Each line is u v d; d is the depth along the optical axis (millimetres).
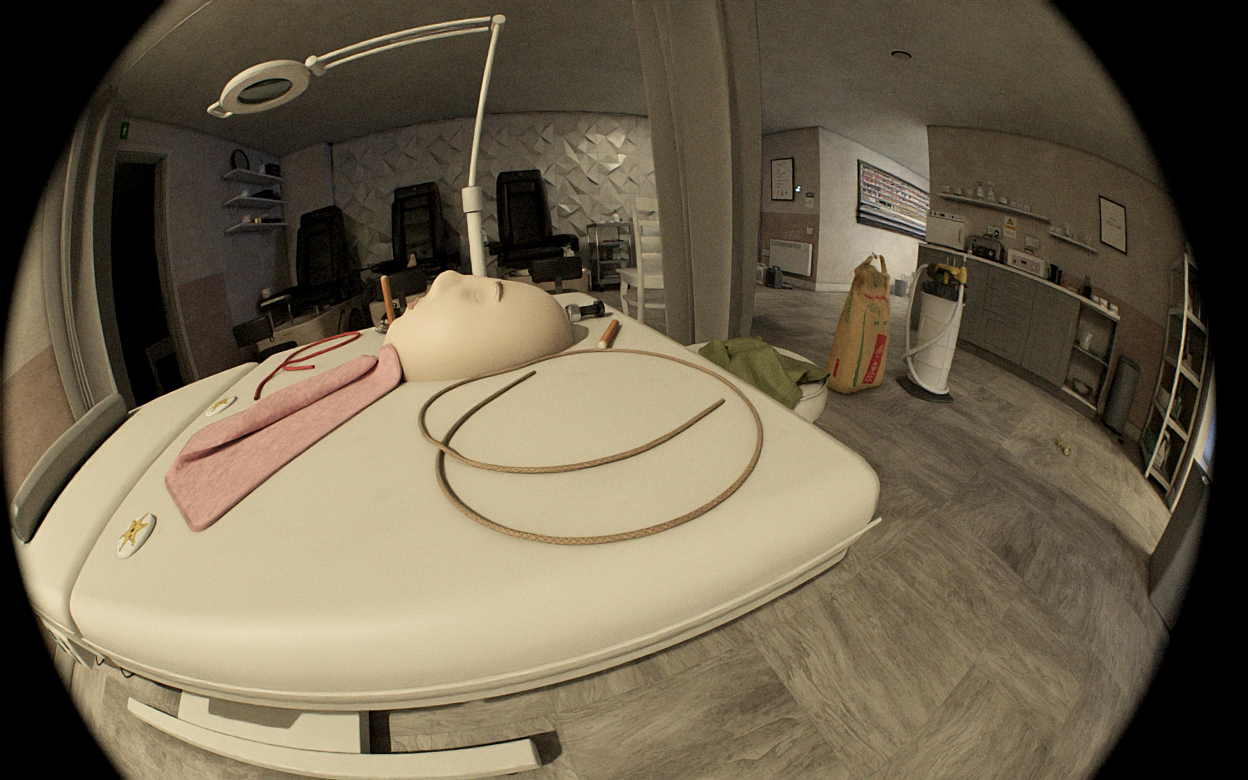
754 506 176
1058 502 730
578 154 3886
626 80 2685
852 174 3845
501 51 1863
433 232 3180
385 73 1713
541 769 451
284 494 185
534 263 2173
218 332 1818
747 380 617
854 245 4363
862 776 340
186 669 75
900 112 2152
